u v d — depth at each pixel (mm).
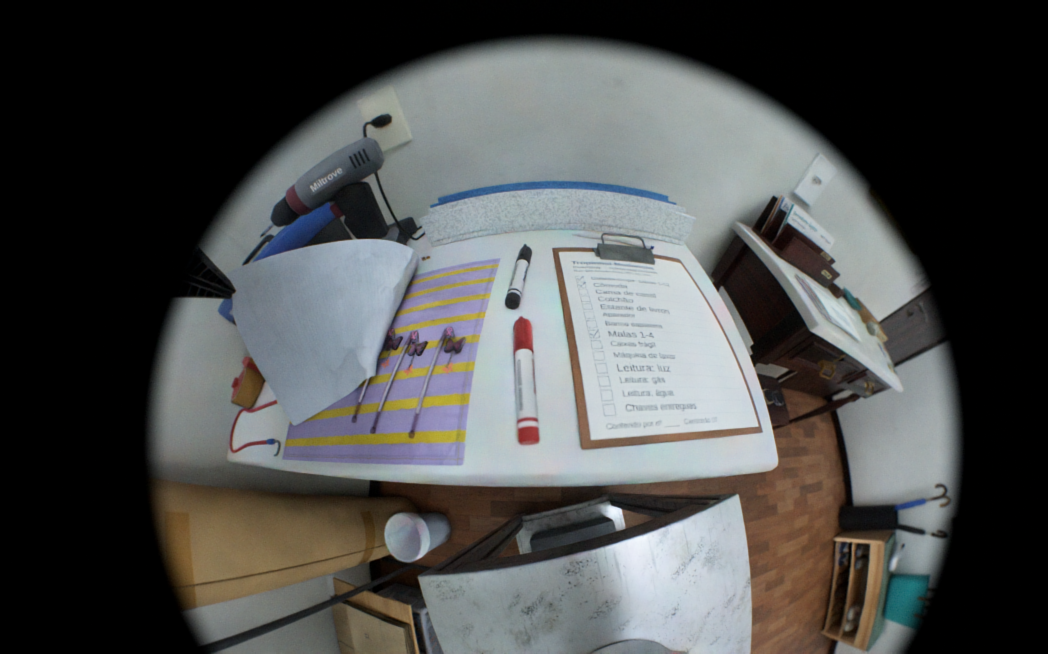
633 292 216
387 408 186
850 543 677
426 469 172
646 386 185
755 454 173
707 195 219
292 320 117
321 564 329
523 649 168
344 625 409
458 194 234
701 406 180
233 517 131
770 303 269
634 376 187
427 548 628
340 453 175
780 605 685
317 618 366
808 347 236
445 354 198
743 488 874
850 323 165
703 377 188
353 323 167
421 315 215
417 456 174
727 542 191
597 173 229
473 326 207
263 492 240
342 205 107
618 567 190
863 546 499
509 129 136
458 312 214
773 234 200
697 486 884
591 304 209
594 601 182
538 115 113
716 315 214
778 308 253
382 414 184
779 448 921
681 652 158
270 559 187
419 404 180
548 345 200
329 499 444
